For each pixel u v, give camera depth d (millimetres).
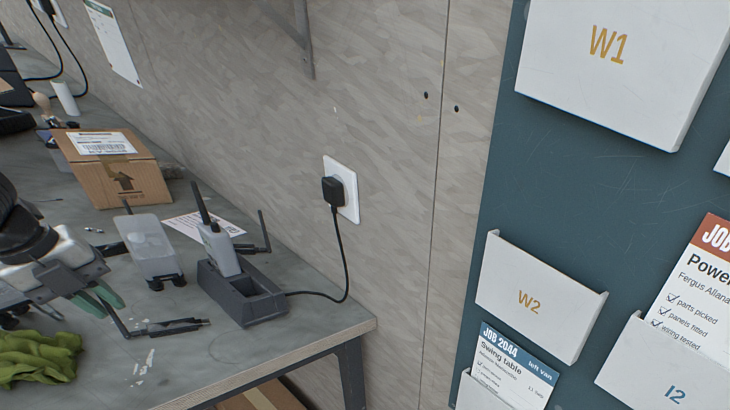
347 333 763
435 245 584
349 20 486
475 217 509
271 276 822
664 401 432
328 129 614
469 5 384
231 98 756
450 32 410
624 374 448
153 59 892
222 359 645
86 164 805
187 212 926
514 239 477
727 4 255
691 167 326
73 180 925
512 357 572
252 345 679
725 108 294
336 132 605
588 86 330
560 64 336
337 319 769
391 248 658
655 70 296
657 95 303
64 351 559
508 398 626
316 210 754
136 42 906
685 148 322
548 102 358
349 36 498
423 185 541
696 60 278
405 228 609
